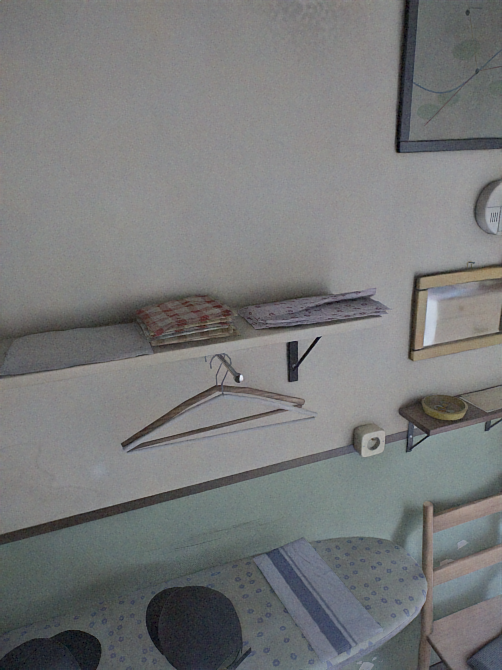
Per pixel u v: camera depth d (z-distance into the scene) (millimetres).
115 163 896
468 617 1523
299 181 1031
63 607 1140
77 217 901
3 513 1022
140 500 1126
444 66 1060
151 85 879
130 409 1051
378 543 1253
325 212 1073
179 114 909
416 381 1317
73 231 906
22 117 825
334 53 976
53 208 883
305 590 1121
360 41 987
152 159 916
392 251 1165
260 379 1143
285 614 1069
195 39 881
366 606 1081
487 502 1471
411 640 1659
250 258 1044
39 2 787
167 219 959
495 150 1181
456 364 1350
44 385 972
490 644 1421
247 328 926
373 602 1090
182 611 973
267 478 1237
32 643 927
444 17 1026
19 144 835
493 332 1351
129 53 852
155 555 1187
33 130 836
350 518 1384
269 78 946
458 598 1682
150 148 909
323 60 972
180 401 1087
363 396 1268
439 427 1224
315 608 1076
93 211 907
